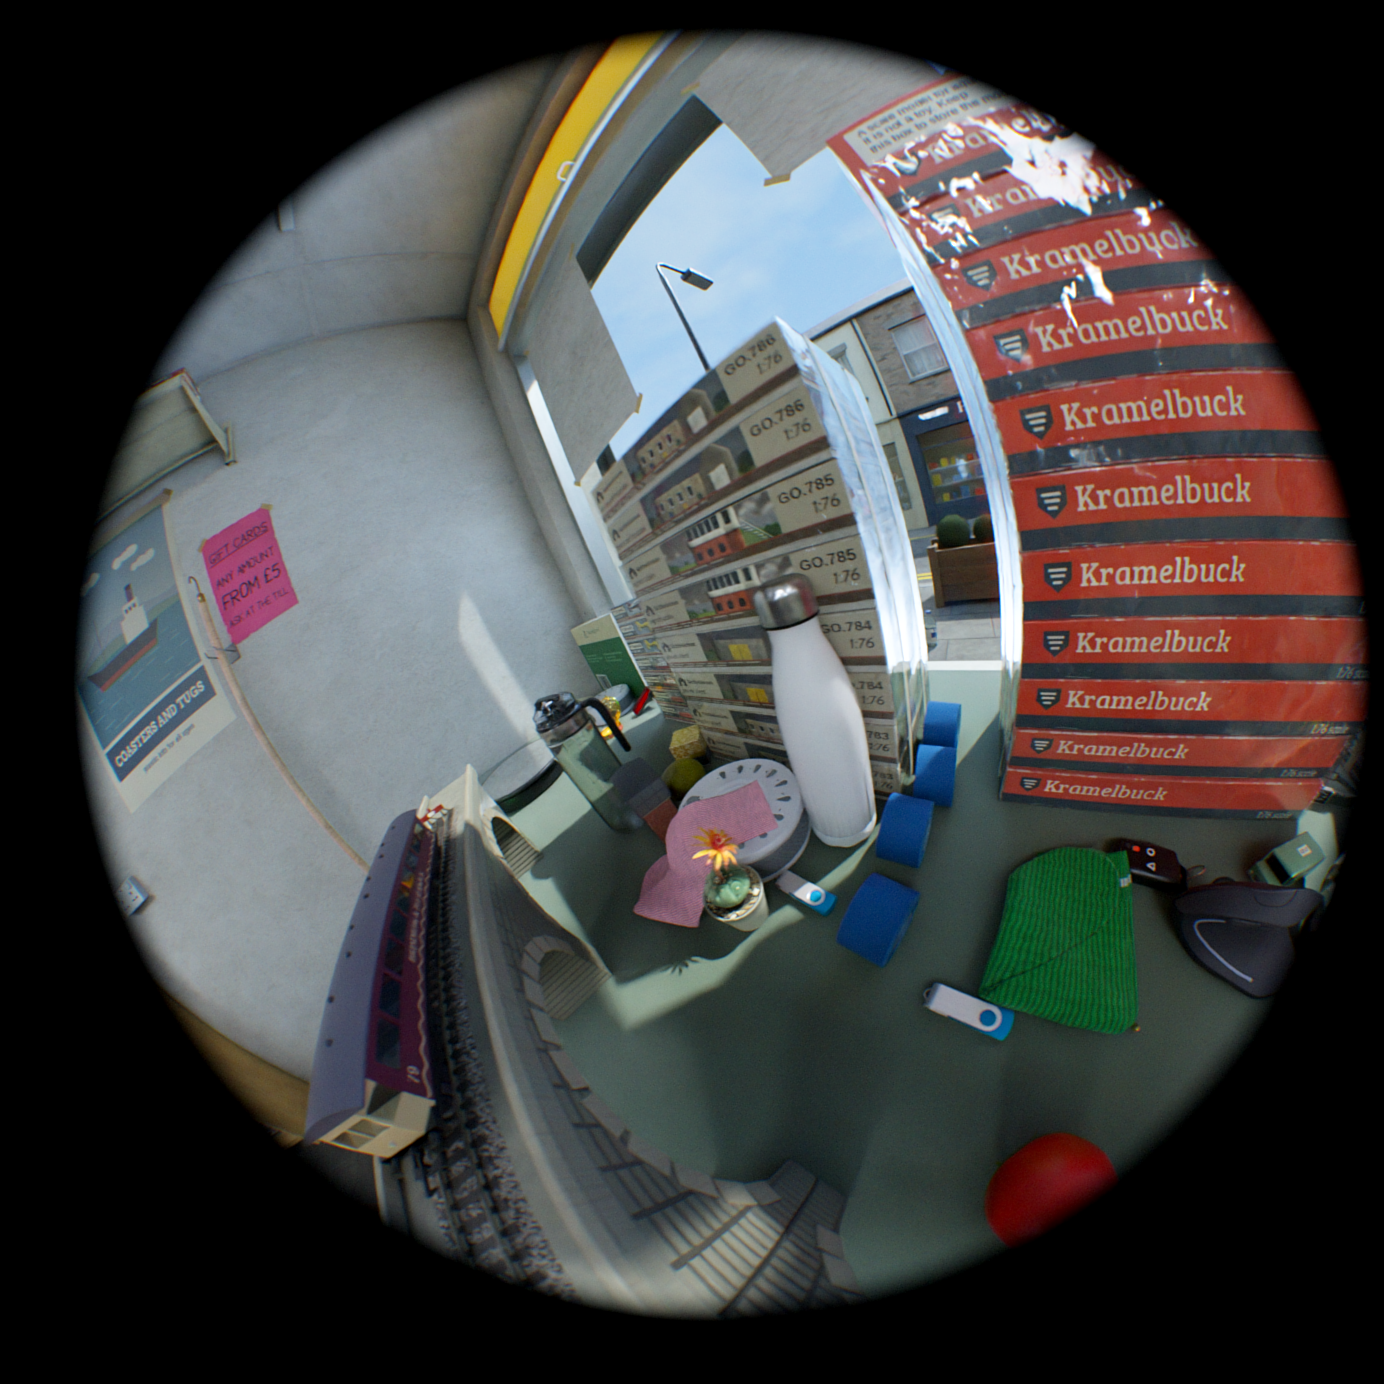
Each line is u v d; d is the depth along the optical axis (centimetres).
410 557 65.1
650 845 36.3
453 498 72.3
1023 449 10.5
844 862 25.2
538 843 43.0
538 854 39.0
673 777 39.2
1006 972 9.6
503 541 86.6
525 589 93.6
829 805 23.7
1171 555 6.5
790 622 18.9
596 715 80.0
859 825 24.7
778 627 19.3
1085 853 12.5
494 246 30.2
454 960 8.7
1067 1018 5.3
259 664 32.0
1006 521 15.5
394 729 63.4
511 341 60.6
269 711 34.2
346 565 50.6
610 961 22.3
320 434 34.5
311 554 41.8
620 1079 11.7
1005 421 10.3
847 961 17.0
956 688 39.7
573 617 106.9
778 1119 7.9
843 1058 10.6
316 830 41.1
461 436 69.6
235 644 25.6
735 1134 7.4
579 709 34.5
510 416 71.2
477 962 8.1
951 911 16.7
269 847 27.9
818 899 22.0
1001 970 9.9
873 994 13.9
